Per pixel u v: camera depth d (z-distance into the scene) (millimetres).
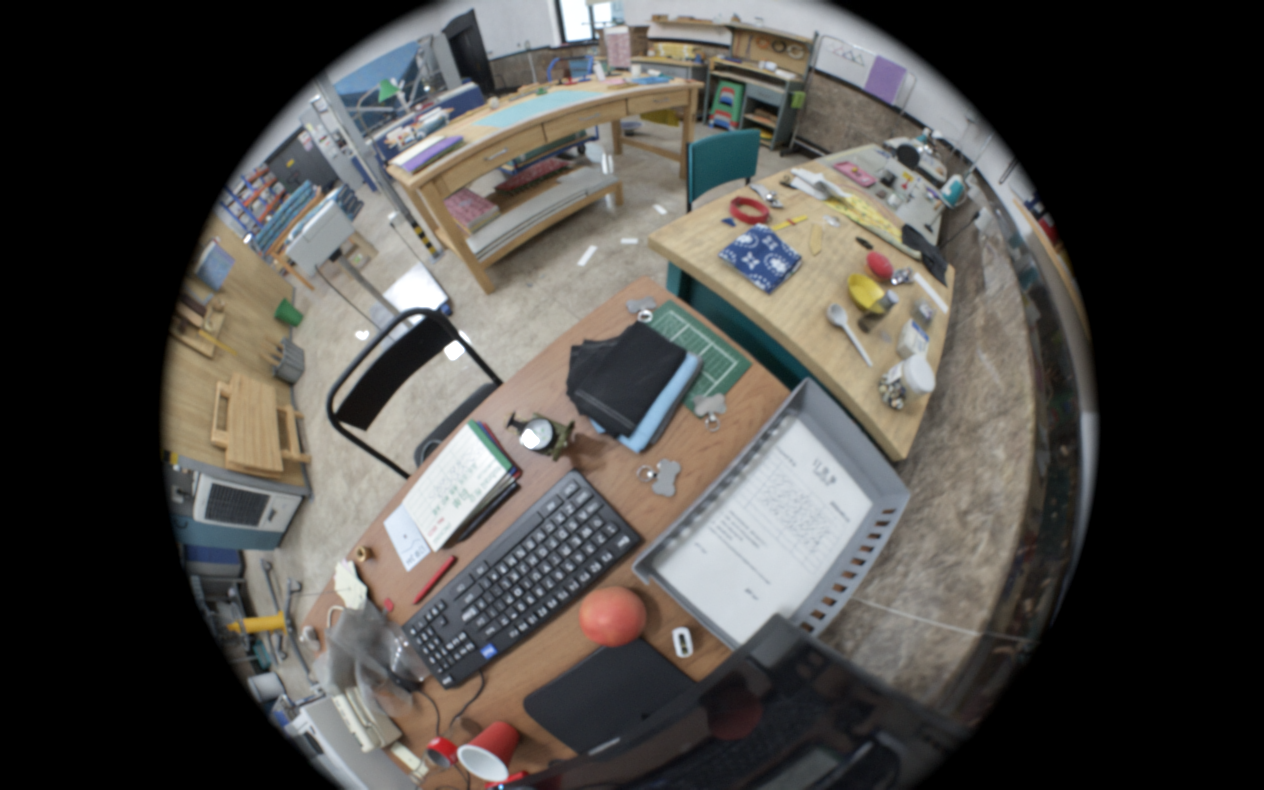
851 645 238
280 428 1113
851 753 60
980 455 231
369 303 1565
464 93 1870
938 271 482
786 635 213
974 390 306
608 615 287
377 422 1273
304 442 1272
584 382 415
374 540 384
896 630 195
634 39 1367
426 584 356
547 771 194
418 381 1326
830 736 82
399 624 339
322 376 1414
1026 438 147
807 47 785
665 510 389
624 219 1591
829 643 274
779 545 360
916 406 381
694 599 346
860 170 669
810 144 1808
